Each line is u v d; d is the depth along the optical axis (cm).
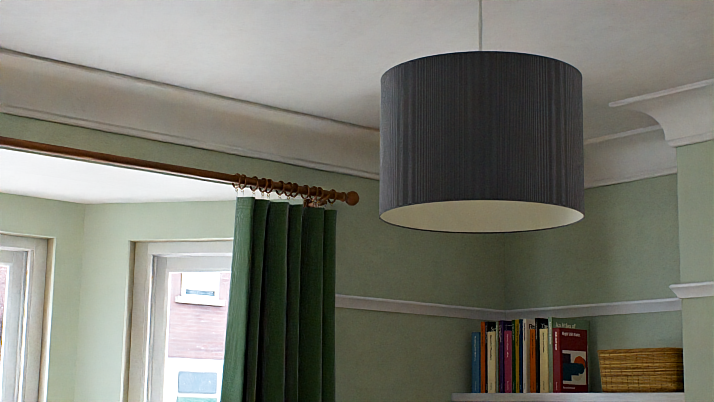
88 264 437.9
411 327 446.3
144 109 378.7
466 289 467.7
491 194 168.2
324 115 409.1
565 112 175.4
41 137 358.7
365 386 428.2
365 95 382.3
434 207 198.8
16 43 333.3
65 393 427.9
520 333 439.0
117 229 437.9
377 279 438.4
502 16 304.1
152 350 441.3
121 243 436.6
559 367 422.9
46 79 355.4
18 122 354.5
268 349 385.9
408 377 442.1
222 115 395.3
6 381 428.6
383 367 434.9
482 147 169.5
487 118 170.2
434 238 459.9
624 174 439.0
